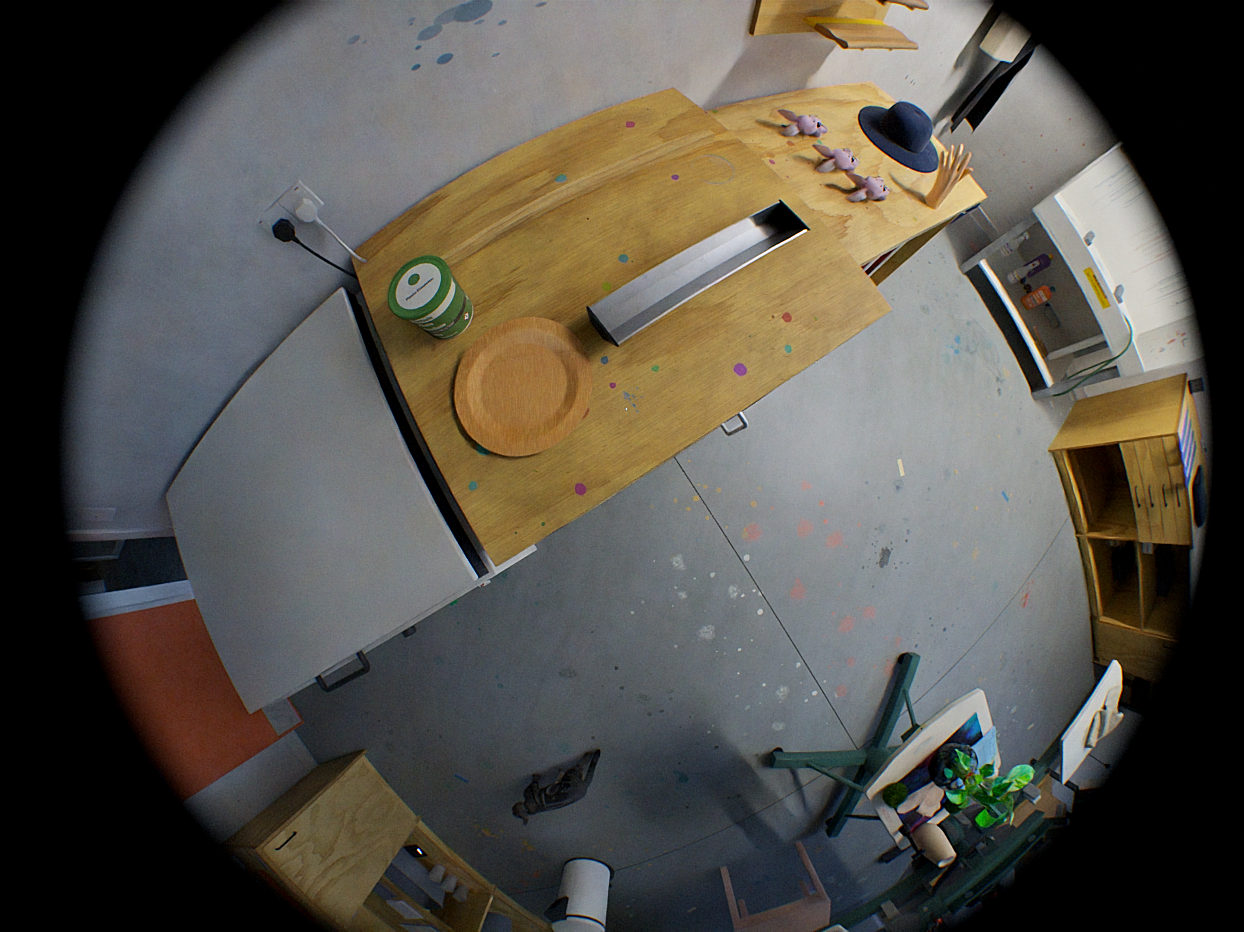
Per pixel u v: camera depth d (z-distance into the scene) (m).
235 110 0.206
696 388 0.557
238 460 0.583
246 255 0.418
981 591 1.425
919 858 0.605
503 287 0.575
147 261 0.248
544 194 0.594
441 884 1.087
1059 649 1.362
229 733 0.872
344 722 1.367
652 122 0.614
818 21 0.453
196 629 1.038
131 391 0.356
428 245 0.586
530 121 0.579
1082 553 1.416
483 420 0.547
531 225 0.587
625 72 0.556
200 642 1.022
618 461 0.547
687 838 1.311
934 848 0.437
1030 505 1.465
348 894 0.607
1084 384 1.133
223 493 0.576
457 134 0.519
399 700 1.390
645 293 0.568
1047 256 1.240
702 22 0.477
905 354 1.544
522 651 1.423
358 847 0.856
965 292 1.585
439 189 0.614
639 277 0.522
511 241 0.584
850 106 0.759
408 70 0.345
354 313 0.631
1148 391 0.901
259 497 0.575
